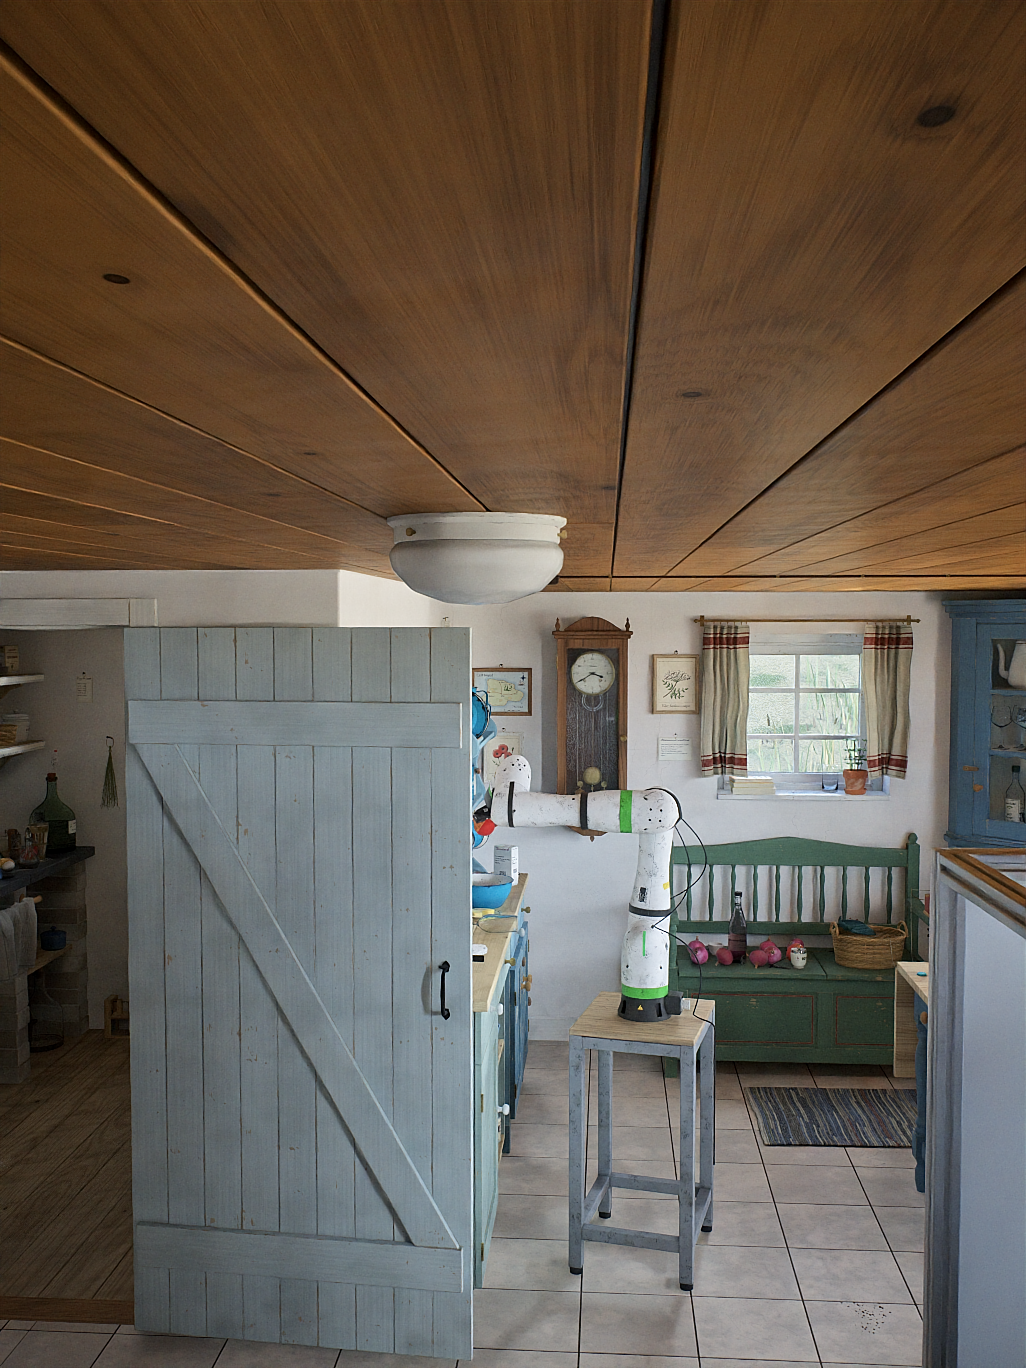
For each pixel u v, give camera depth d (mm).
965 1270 1468
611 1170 4078
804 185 411
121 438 975
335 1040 3251
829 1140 4657
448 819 3193
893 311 577
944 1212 1442
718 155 385
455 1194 3241
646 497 1426
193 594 3337
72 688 5895
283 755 3252
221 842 3272
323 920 3258
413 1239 3246
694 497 1427
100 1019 5969
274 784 3261
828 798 5654
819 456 1078
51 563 2986
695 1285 3657
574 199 426
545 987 5809
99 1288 3643
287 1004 3266
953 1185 1433
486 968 3743
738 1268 3753
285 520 1749
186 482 1278
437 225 454
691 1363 3271
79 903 5866
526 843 5781
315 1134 3292
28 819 5943
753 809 5699
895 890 5672
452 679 3173
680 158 387
